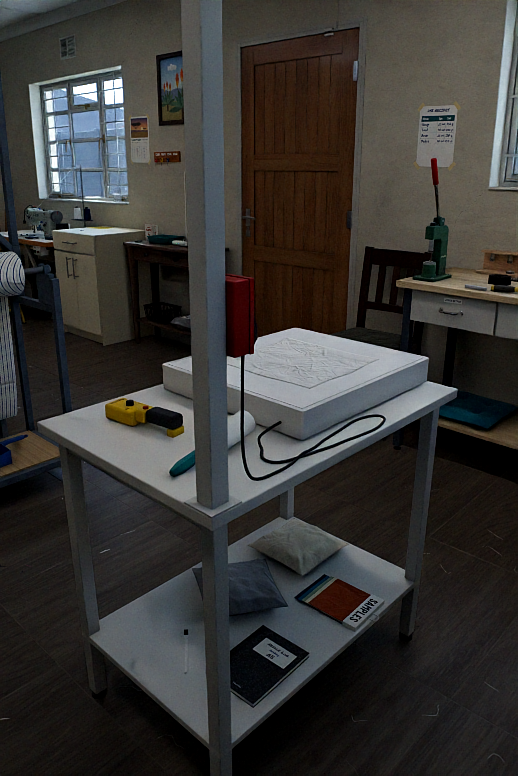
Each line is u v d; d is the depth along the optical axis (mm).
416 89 3128
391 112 3255
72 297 4993
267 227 4074
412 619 1808
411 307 2824
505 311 2523
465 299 2632
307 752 1470
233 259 4348
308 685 1670
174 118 4406
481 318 2603
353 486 2732
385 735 1515
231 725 1293
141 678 1414
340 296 3788
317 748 1481
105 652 1494
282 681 1409
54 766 1426
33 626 1880
